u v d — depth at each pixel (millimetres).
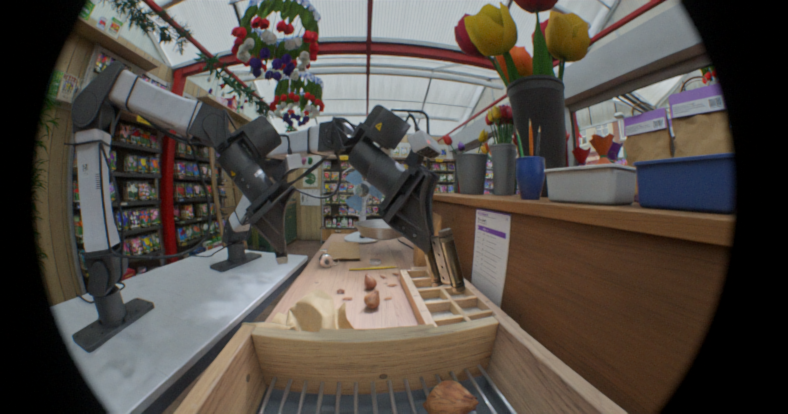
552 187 333
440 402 118
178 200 1654
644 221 126
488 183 4873
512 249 388
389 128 344
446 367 173
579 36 476
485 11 561
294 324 299
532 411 100
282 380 154
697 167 78
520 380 128
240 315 342
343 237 1208
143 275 369
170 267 471
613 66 979
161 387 119
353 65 3259
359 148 368
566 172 297
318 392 159
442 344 171
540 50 550
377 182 355
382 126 346
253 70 1126
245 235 619
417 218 334
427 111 4338
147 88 211
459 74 3419
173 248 1538
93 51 461
